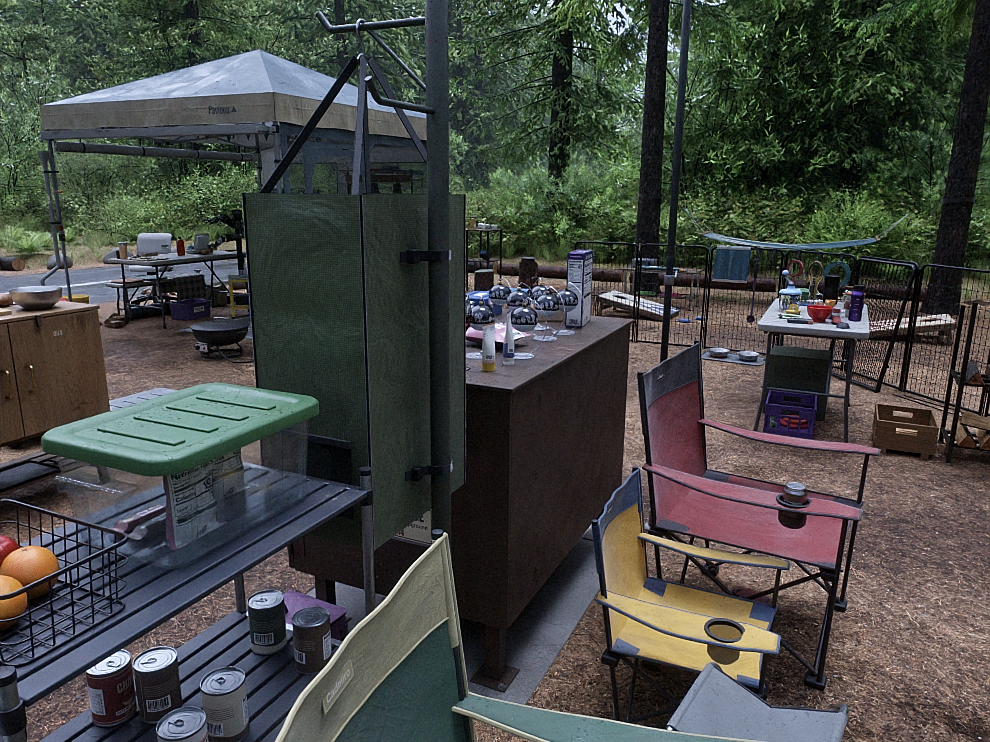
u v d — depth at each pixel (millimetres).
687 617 1910
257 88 6436
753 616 2186
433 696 1237
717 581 2401
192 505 1236
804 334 4344
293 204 1493
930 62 13028
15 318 3186
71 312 3416
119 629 1007
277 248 1529
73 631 982
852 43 13432
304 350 1554
